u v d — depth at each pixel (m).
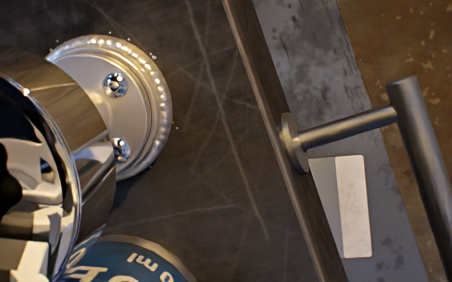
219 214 0.374
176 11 0.361
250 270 0.377
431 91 1.291
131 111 0.354
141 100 0.352
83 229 0.256
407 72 1.292
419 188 0.481
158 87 0.363
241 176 0.369
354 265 1.048
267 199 0.369
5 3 0.372
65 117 0.253
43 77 0.260
